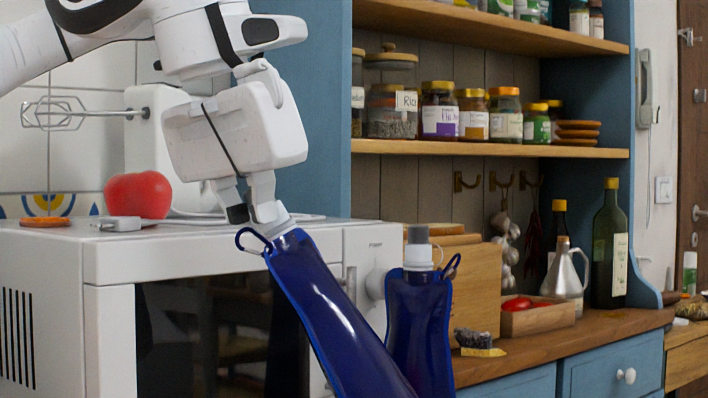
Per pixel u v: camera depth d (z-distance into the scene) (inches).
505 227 80.61
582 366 69.04
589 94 84.41
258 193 32.85
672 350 84.42
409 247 43.42
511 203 84.97
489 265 65.54
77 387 37.59
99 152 54.93
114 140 55.66
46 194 52.38
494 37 72.99
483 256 64.97
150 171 43.13
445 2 66.30
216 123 33.37
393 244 48.79
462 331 61.90
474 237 65.73
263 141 30.75
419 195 75.52
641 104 103.93
